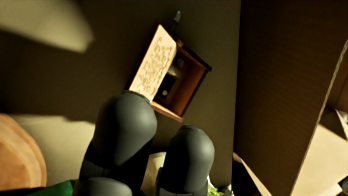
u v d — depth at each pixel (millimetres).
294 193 473
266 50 258
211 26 210
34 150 179
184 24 194
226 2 205
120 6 165
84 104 186
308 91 219
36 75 163
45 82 167
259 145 354
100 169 68
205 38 214
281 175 320
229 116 301
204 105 264
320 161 528
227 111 293
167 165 73
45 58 161
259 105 315
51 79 167
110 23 166
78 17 158
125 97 63
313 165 517
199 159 71
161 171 77
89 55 169
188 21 195
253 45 280
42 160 186
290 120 261
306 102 227
